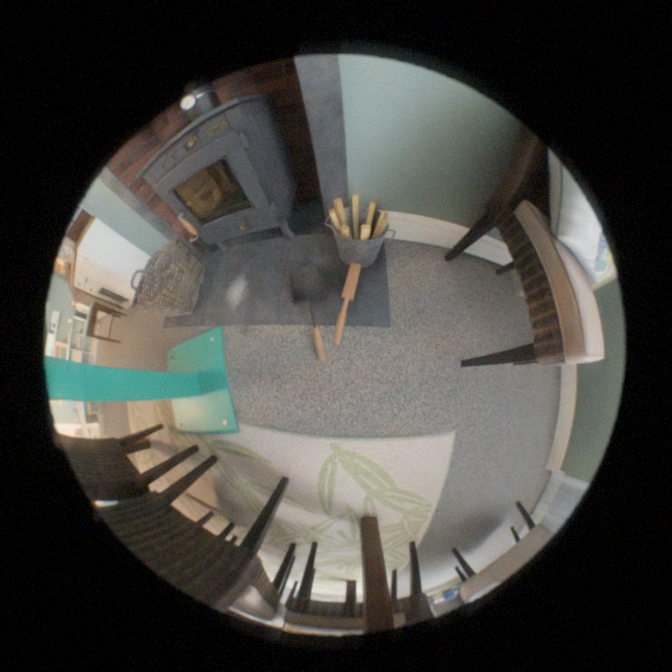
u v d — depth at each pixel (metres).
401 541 0.392
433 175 0.304
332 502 0.475
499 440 0.447
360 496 0.473
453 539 0.342
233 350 0.614
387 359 0.561
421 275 0.604
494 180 0.204
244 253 0.695
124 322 0.797
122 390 0.216
